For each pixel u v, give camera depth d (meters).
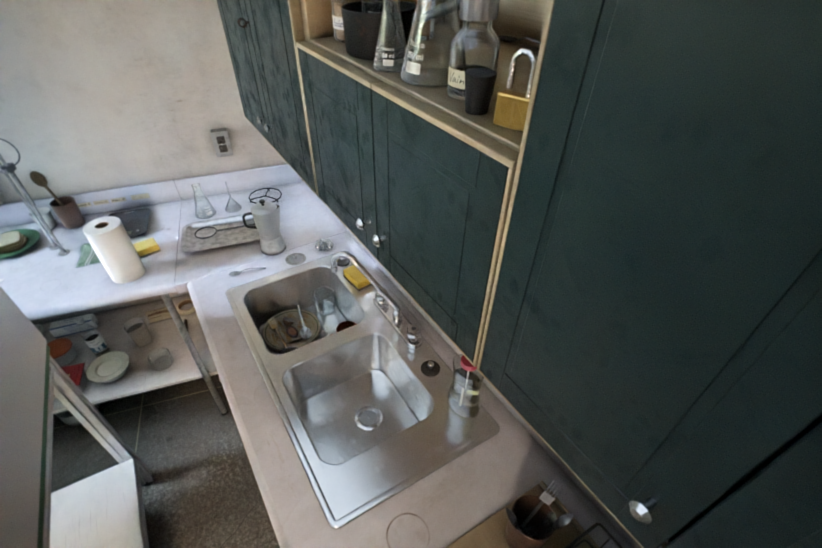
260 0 0.835
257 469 1.057
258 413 1.171
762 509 0.307
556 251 0.391
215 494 1.892
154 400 2.254
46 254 1.712
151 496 1.887
